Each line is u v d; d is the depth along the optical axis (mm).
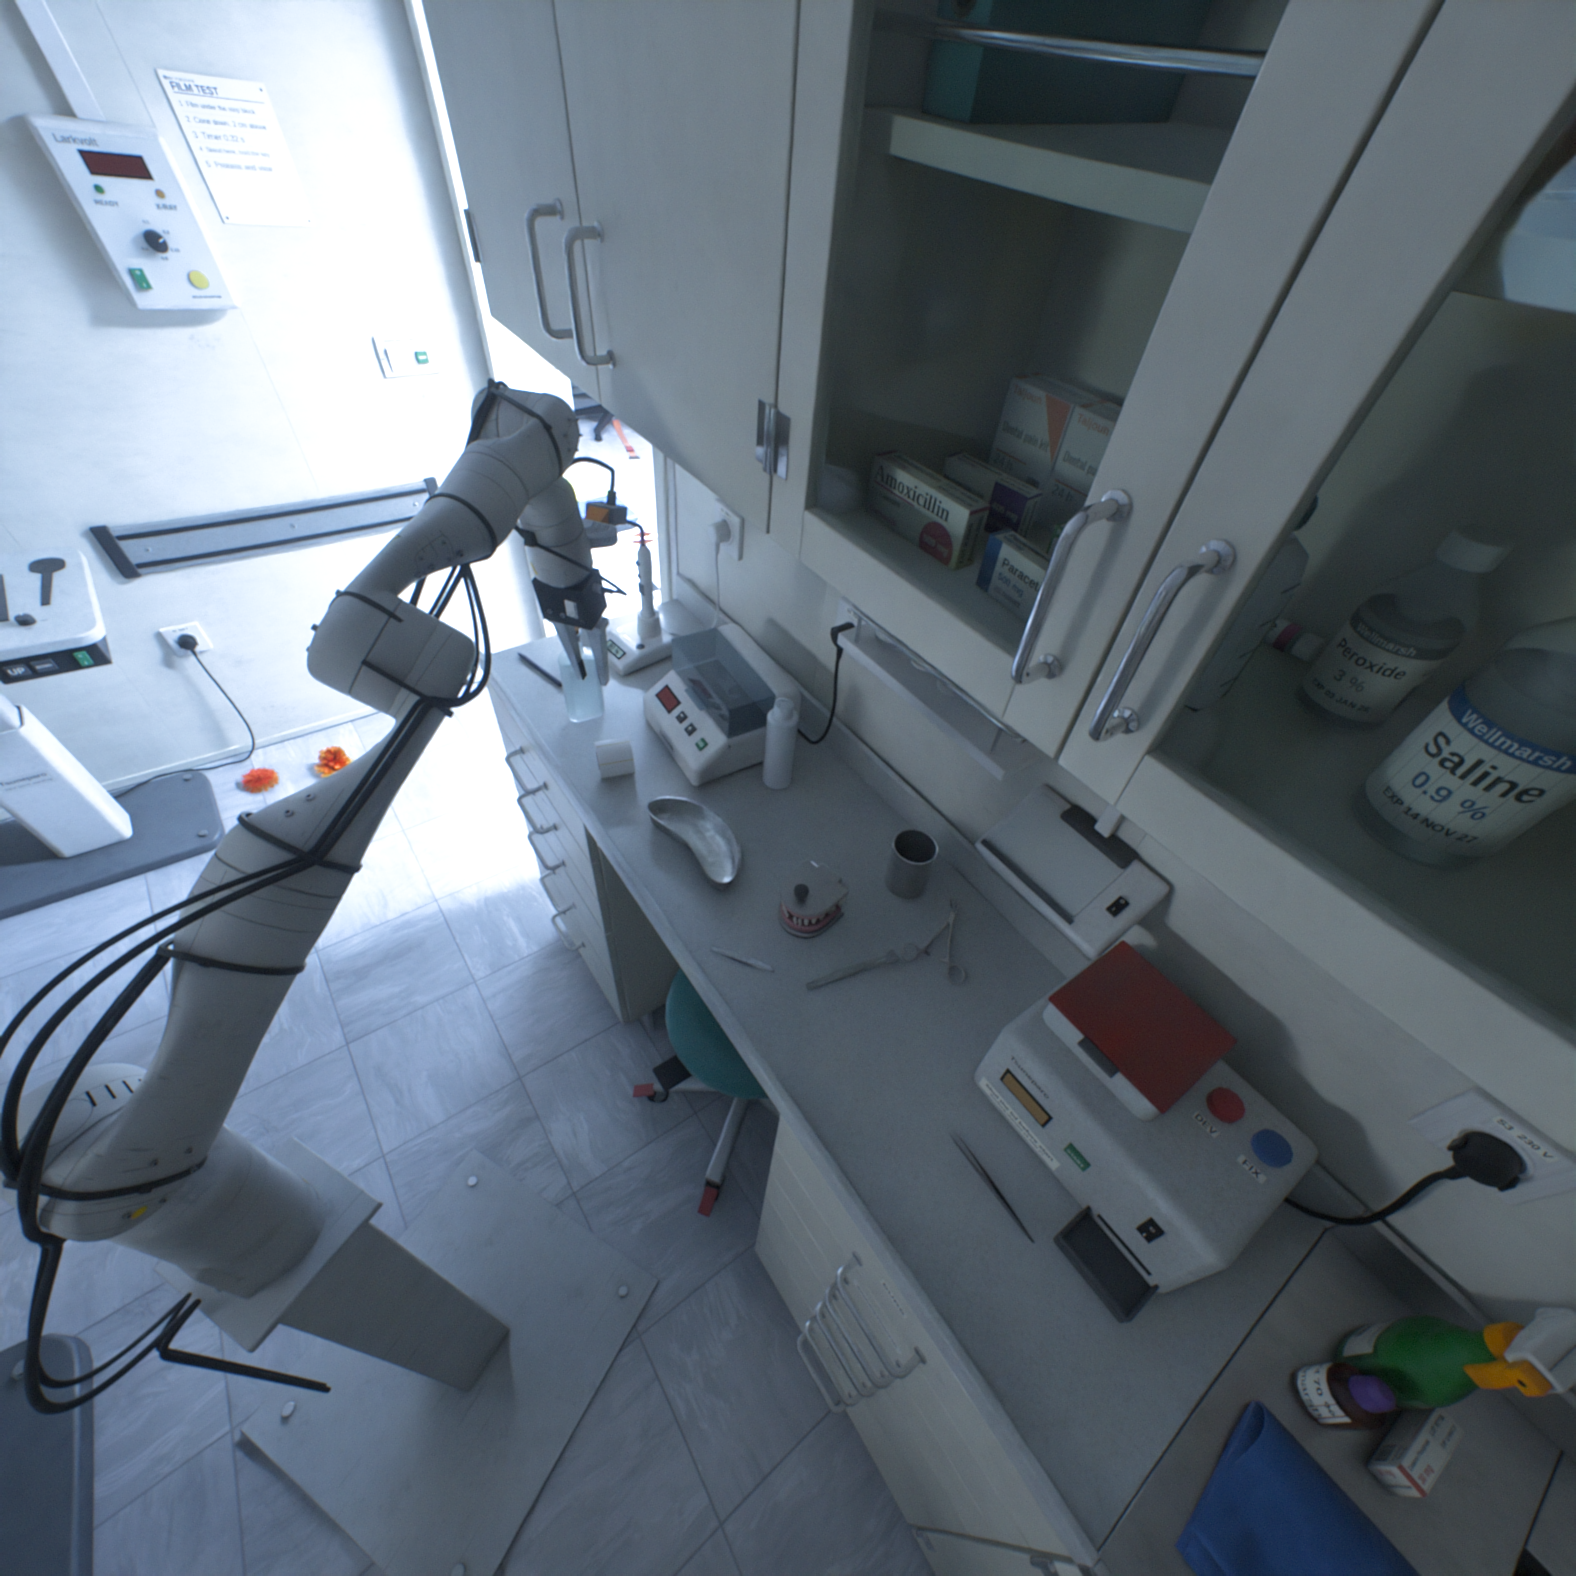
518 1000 1870
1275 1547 661
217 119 1566
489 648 707
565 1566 1227
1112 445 397
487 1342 1324
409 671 578
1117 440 393
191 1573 1209
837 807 1223
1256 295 323
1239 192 316
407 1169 1587
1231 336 335
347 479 2060
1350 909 389
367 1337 933
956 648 553
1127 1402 719
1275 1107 857
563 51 675
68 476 1756
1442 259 278
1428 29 271
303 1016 1796
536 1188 1581
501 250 950
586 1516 1263
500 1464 1287
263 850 547
